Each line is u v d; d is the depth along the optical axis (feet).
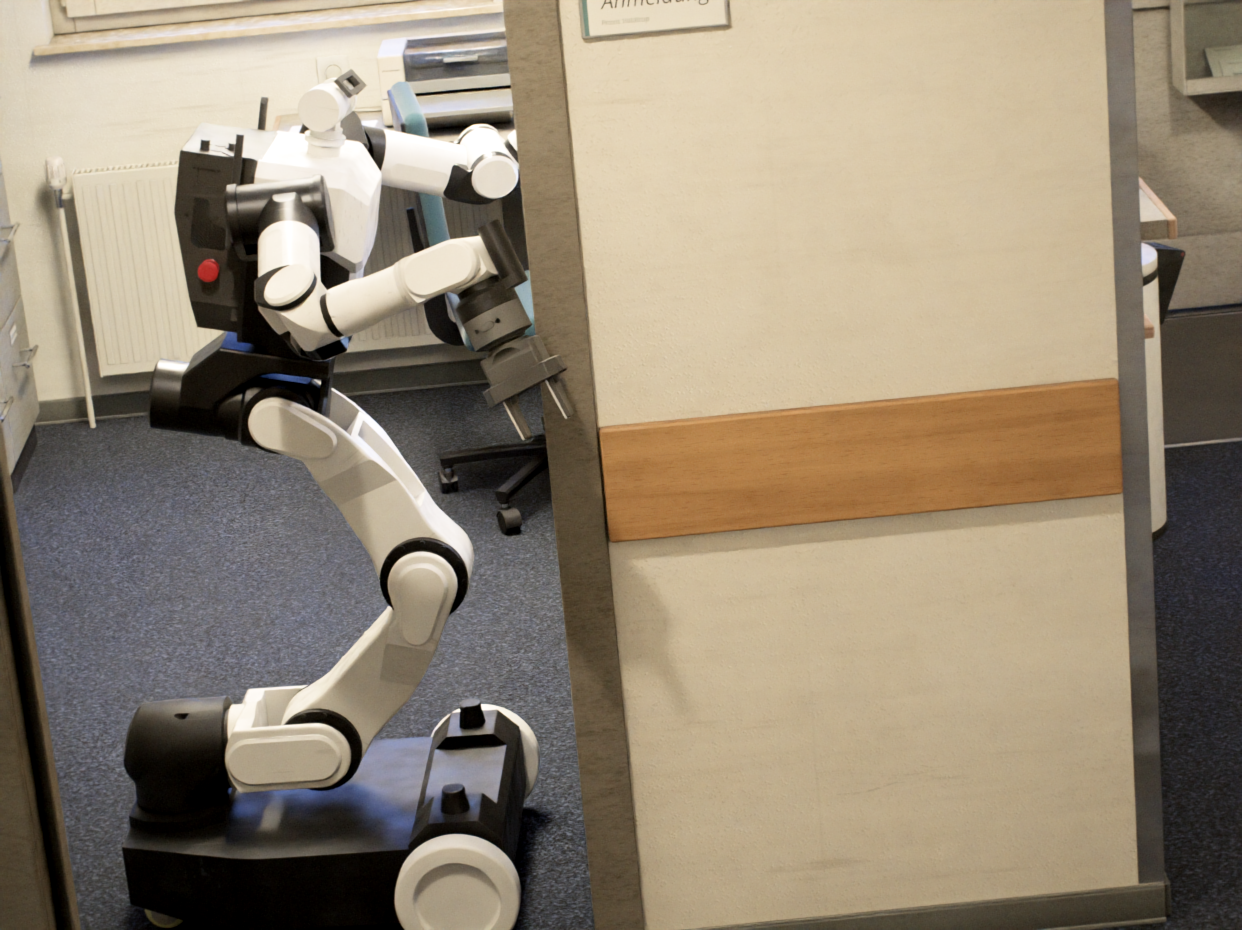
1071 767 16.042
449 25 25.608
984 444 15.404
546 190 14.951
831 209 15.077
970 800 16.077
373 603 21.753
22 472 25.178
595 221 15.049
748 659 15.785
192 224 16.005
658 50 14.803
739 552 15.605
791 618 15.725
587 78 14.831
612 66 14.818
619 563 15.597
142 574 22.731
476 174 17.001
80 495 24.595
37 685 8.266
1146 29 25.945
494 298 14.369
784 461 15.389
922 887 16.219
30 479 25.095
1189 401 24.357
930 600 15.726
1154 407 21.360
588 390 15.270
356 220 15.929
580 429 15.330
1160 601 20.516
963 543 15.638
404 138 16.999
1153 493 21.509
